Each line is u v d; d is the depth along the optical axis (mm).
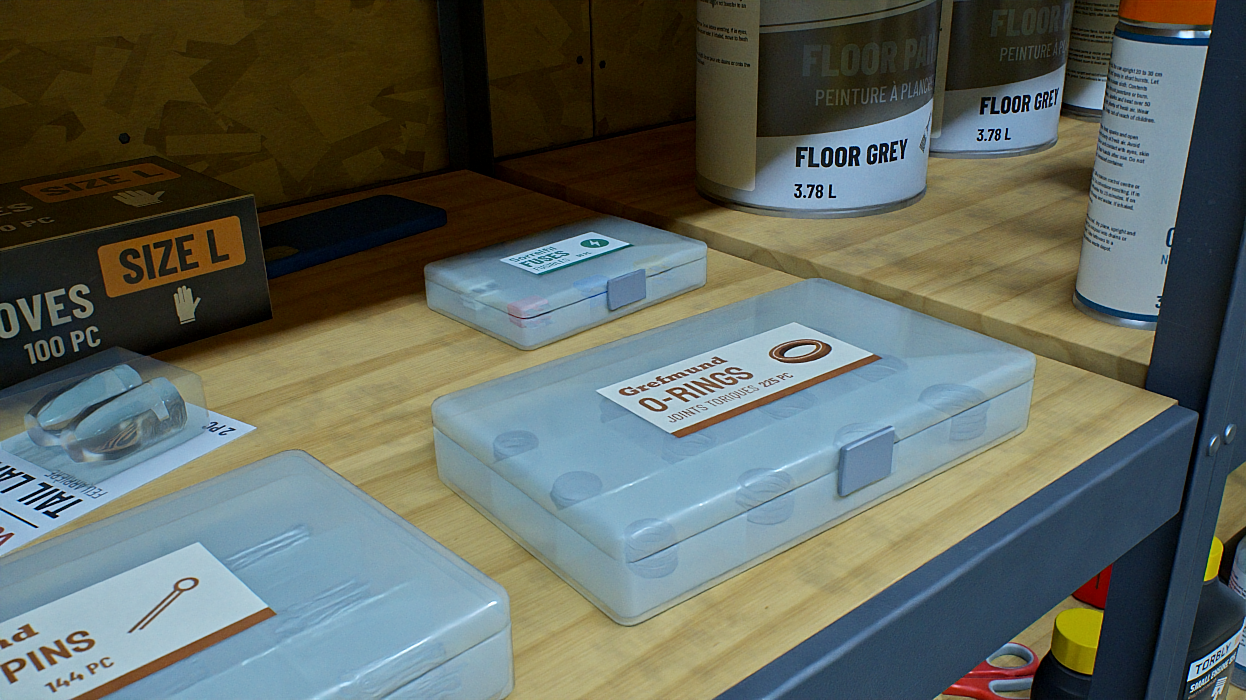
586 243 627
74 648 293
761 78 724
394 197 784
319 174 854
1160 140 527
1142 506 466
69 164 737
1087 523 433
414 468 451
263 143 818
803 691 332
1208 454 488
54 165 731
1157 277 551
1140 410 482
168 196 575
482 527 409
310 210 795
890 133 735
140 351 557
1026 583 413
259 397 515
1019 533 397
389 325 592
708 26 749
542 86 964
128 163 642
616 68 1011
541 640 349
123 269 540
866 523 406
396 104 879
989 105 867
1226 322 460
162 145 772
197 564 328
